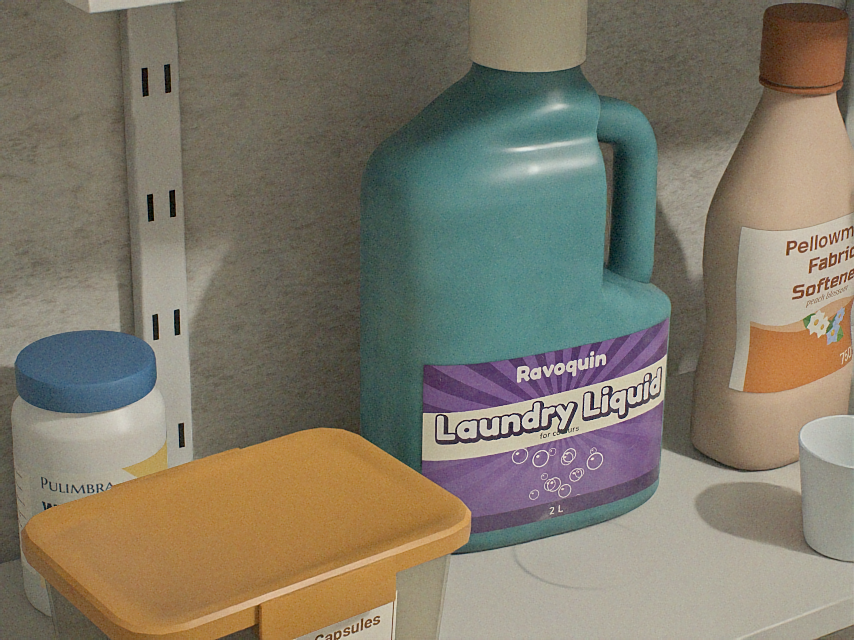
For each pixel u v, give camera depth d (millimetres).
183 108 974
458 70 1059
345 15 1008
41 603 940
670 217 1182
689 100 1158
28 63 921
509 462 987
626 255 1021
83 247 970
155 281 984
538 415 984
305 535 852
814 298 1062
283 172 1019
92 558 831
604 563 997
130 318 999
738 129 1188
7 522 1000
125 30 933
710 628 942
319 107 1018
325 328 1068
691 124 1165
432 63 1048
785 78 1028
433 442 973
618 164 1007
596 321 980
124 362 913
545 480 1001
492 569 990
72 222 962
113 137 958
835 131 1044
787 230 1035
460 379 960
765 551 1011
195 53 968
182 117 976
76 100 941
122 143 962
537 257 949
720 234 1051
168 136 960
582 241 958
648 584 979
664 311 1012
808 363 1079
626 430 1017
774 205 1033
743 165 1045
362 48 1020
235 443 1061
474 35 944
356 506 877
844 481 977
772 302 1049
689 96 1157
